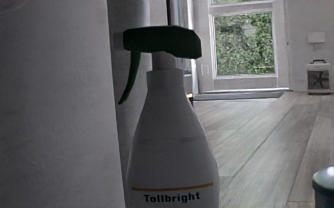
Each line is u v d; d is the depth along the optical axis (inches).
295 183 40.55
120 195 22.40
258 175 44.66
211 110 106.44
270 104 110.99
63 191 17.75
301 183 40.34
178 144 14.69
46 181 16.71
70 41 18.61
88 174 19.64
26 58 15.83
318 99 115.20
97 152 20.47
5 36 14.72
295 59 144.79
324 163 46.98
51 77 17.29
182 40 14.83
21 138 15.44
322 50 141.24
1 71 14.52
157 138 14.70
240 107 108.78
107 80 21.58
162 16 47.35
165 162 14.68
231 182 42.89
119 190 22.33
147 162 14.77
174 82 14.89
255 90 156.65
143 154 14.83
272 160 50.70
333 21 138.83
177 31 14.85
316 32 141.27
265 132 70.18
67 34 18.39
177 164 14.67
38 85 16.49
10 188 14.71
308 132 67.07
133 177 15.00
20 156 15.33
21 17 15.54
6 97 14.75
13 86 15.11
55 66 17.56
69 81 18.49
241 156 54.17
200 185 14.77
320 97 120.19
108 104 21.61
